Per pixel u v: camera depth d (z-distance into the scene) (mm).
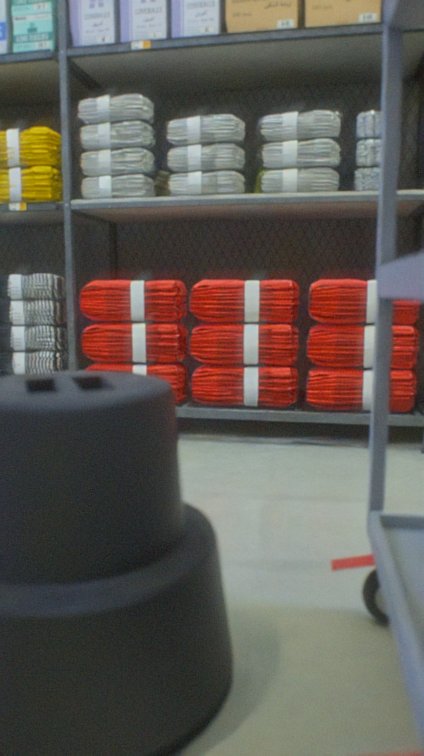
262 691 755
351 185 2227
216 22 1799
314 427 2236
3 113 2408
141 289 1992
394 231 844
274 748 657
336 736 675
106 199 1937
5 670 585
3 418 612
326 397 1924
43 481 613
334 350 1900
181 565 678
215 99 2272
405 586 723
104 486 630
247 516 1352
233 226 2333
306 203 1853
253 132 2238
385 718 703
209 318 1974
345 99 2184
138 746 613
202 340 1976
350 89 2176
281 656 829
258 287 1929
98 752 596
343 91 2181
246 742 667
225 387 1996
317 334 1892
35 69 2000
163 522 691
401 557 803
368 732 681
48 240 2485
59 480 614
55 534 619
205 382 2003
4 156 2005
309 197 1814
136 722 612
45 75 2058
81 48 1872
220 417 1973
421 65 1957
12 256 2495
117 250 2407
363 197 1785
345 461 1788
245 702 734
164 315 1998
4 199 2034
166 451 697
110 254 2397
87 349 2050
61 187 2039
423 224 2200
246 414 1954
